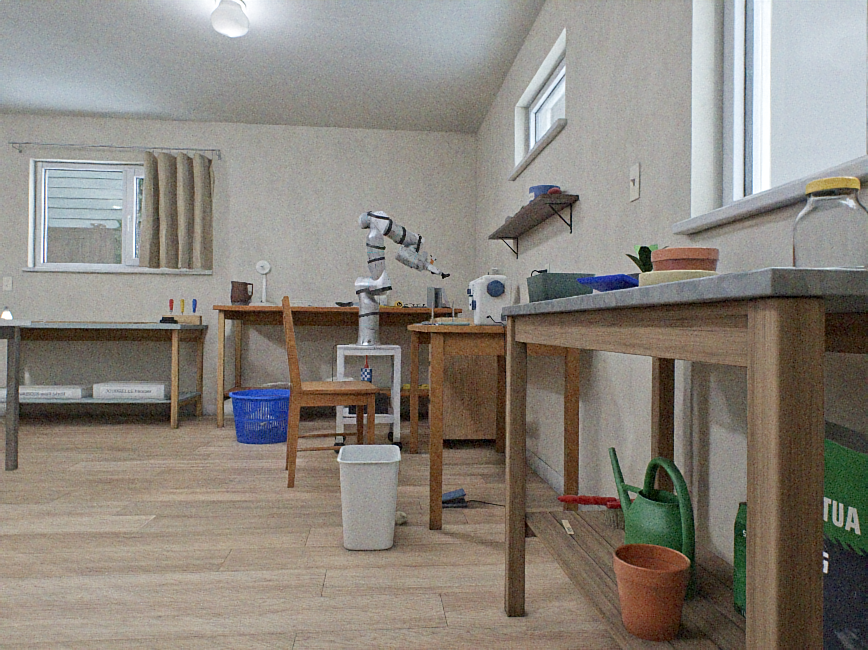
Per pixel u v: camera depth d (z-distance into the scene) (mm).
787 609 514
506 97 3954
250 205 4958
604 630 1485
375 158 5060
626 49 2035
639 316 816
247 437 3748
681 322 703
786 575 514
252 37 3467
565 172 2686
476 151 5144
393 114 4707
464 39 3465
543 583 1754
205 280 4920
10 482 2795
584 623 1519
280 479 2901
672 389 1591
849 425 1058
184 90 4266
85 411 4813
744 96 1563
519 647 1402
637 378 1921
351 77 4012
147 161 4703
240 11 3047
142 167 4959
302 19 3257
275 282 4974
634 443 1938
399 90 4225
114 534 2123
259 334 4959
